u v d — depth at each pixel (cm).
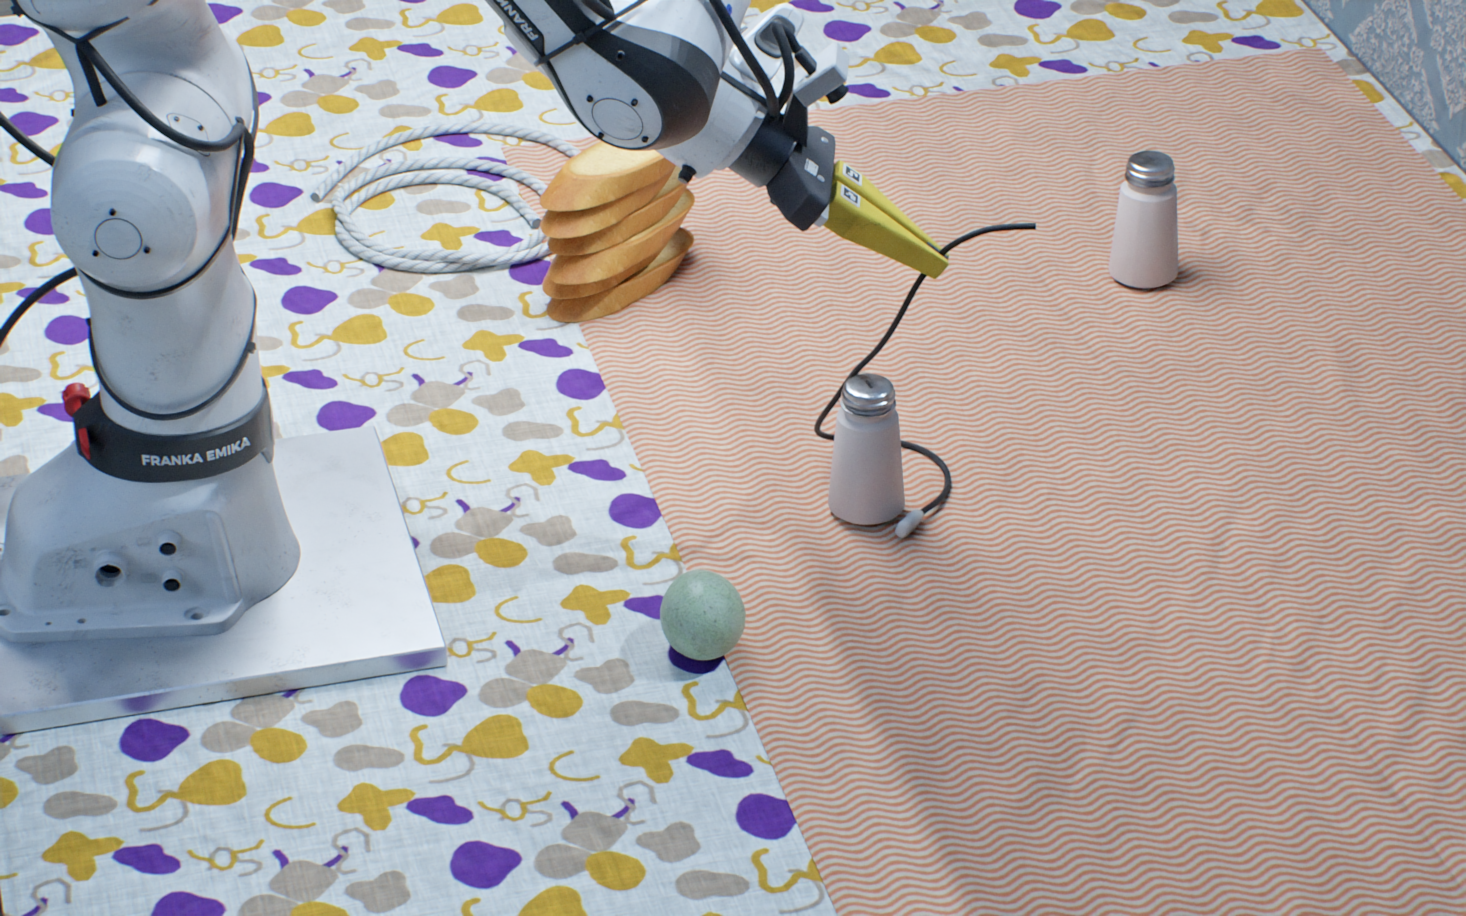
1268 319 282.8
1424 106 310.4
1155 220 283.4
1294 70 321.5
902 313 246.6
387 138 308.4
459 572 252.2
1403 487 261.5
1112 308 284.4
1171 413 270.5
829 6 333.8
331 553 251.2
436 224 296.9
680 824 227.4
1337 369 276.1
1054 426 268.9
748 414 270.4
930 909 220.0
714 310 284.2
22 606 243.5
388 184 301.5
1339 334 280.7
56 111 314.8
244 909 220.4
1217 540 255.4
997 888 221.7
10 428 269.0
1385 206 299.1
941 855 224.5
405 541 252.4
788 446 266.5
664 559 253.6
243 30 329.2
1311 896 221.2
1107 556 253.7
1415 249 292.6
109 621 242.5
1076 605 248.4
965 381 274.6
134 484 240.1
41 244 293.9
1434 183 302.6
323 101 316.7
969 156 307.2
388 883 222.4
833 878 222.6
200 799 229.8
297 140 310.1
